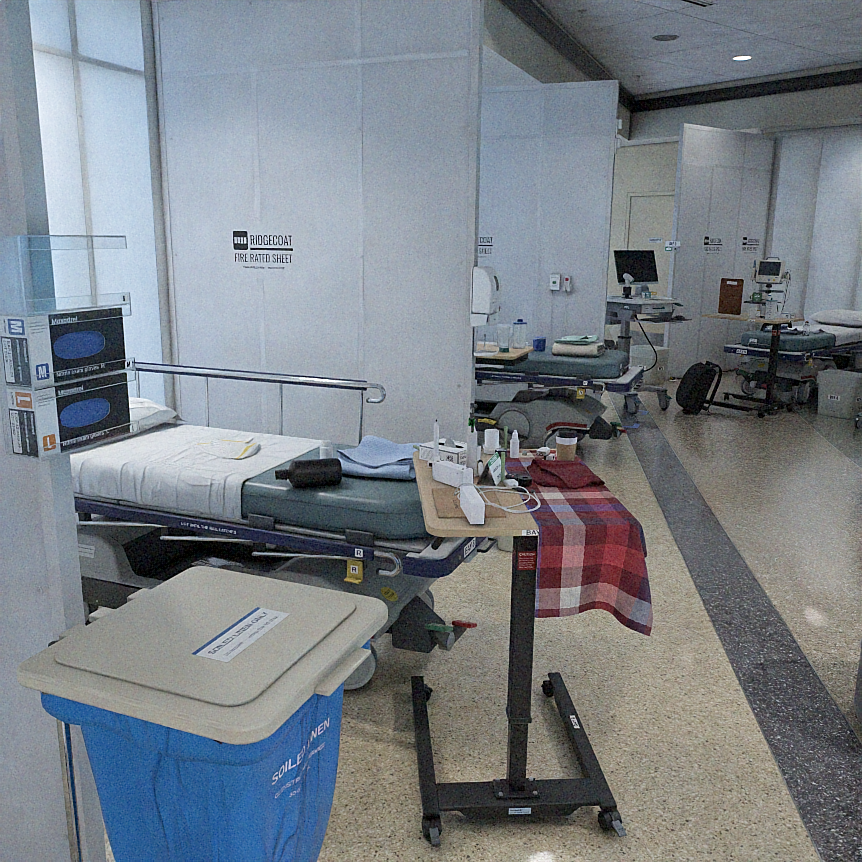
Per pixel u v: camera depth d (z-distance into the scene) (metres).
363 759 2.549
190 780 1.303
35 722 1.850
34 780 1.893
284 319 4.323
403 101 3.842
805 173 9.632
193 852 1.346
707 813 2.326
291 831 1.431
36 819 1.920
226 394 4.562
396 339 4.106
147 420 3.476
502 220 6.950
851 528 4.638
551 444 5.980
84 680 1.276
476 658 3.166
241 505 2.843
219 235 4.367
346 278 4.139
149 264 4.411
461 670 3.077
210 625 1.446
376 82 3.871
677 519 4.756
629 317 7.395
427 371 4.079
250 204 4.258
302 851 1.530
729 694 2.934
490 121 6.817
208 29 4.143
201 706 1.209
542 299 6.960
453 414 4.073
